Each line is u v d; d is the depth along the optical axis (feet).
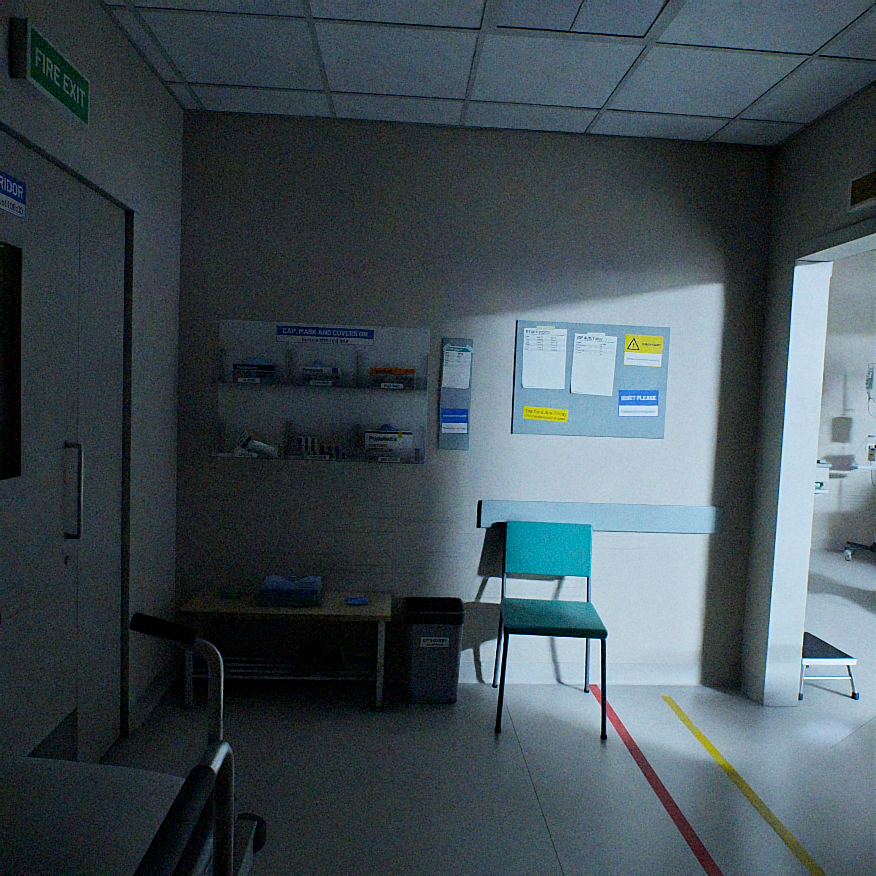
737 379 11.493
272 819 7.648
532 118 10.537
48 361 7.033
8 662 6.472
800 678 11.328
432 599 11.239
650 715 10.547
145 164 9.261
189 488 11.092
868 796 8.523
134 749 8.976
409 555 11.367
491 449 11.332
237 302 10.947
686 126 10.596
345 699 10.697
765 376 11.368
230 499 11.141
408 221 11.019
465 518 11.381
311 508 11.225
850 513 23.270
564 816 7.917
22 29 6.002
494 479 11.367
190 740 9.268
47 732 7.257
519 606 10.620
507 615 10.166
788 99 9.480
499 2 7.387
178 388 10.981
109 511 8.677
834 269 22.695
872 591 18.144
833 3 7.151
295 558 11.263
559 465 11.414
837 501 23.216
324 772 8.635
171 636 4.079
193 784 2.424
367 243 11.004
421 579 11.405
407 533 11.342
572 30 7.910
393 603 11.404
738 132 10.738
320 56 8.774
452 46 8.427
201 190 10.805
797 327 10.615
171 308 10.538
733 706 10.960
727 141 11.131
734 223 11.321
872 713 10.867
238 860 3.823
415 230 11.034
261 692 10.817
